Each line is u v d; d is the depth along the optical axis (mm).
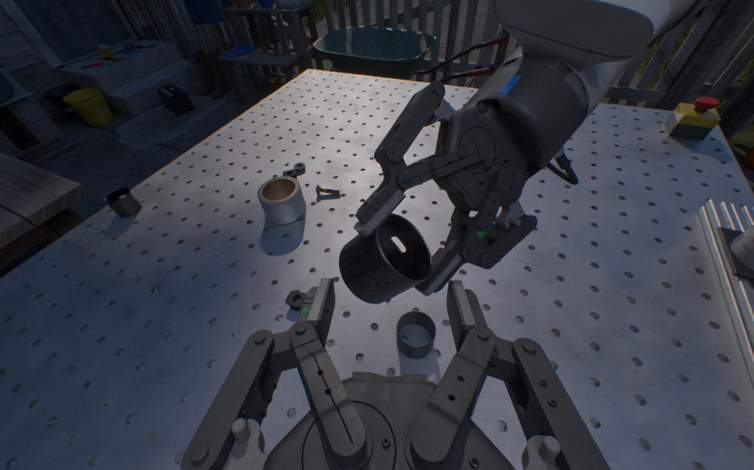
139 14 3510
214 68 3034
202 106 3017
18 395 431
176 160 825
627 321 437
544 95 185
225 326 480
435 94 185
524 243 546
